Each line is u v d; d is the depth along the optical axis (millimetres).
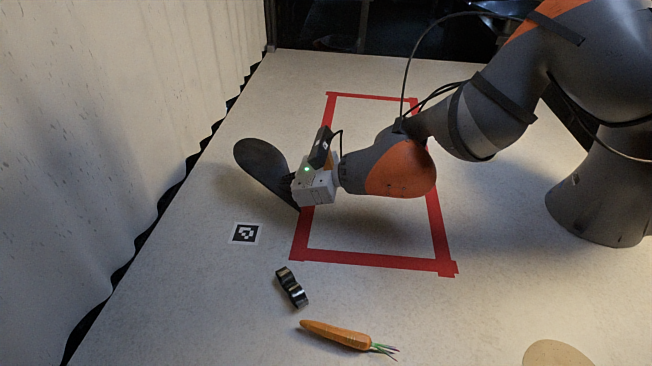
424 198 992
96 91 636
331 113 1349
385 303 731
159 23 847
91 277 663
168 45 890
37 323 568
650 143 802
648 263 845
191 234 852
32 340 550
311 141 1192
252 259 803
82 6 610
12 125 495
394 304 731
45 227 556
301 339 665
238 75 1472
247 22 1549
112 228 715
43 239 560
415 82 1609
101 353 629
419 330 689
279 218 907
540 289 775
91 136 654
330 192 771
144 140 844
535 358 655
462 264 818
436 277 787
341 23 4987
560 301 754
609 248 877
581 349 674
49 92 542
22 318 533
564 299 758
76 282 640
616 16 447
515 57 544
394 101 1451
